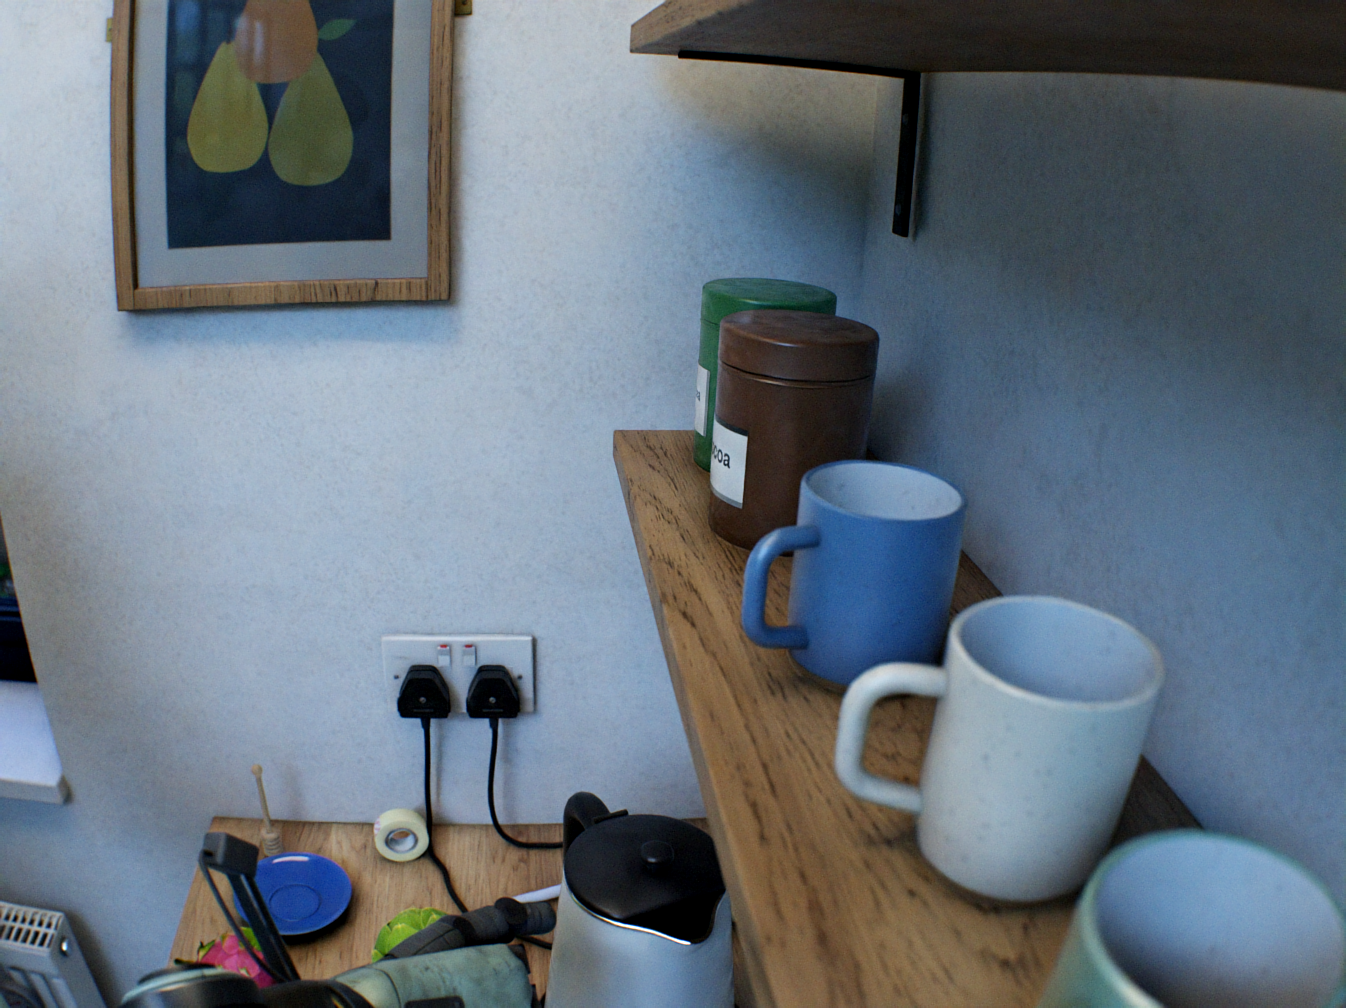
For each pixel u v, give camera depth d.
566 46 0.791
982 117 0.634
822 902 0.352
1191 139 0.411
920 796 0.370
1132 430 0.477
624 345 0.887
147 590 0.902
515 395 0.889
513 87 0.797
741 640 0.536
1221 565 0.403
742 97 0.825
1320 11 0.166
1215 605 0.406
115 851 1.003
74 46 0.719
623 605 0.974
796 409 0.603
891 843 0.384
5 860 0.992
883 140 0.823
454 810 1.034
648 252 0.862
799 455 0.613
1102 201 0.495
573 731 1.017
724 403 0.633
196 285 0.798
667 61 0.807
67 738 0.945
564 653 0.984
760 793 0.414
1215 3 0.194
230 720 0.962
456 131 0.803
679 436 0.850
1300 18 0.181
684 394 0.910
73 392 0.826
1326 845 0.315
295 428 0.870
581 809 0.770
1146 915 0.254
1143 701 0.314
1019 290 0.597
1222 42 0.255
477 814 1.039
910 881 0.363
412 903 0.913
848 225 0.876
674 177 0.842
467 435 0.895
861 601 0.466
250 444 0.869
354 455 0.887
